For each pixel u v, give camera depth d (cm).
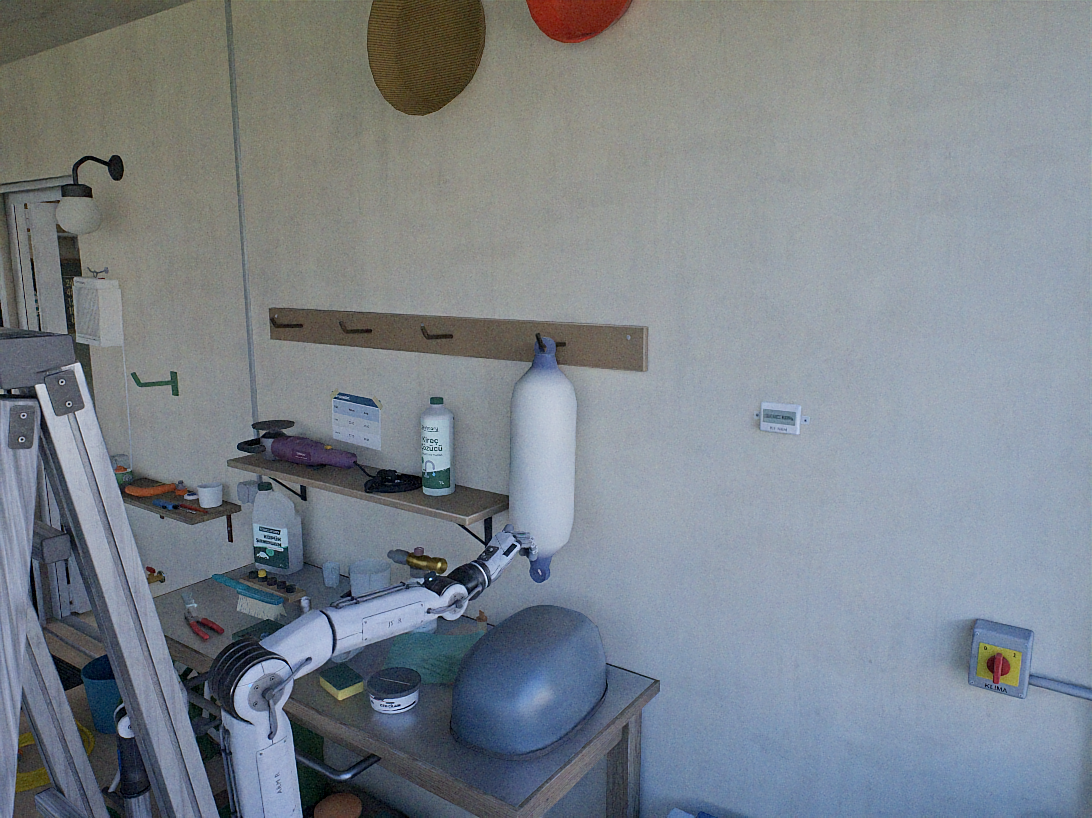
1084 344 127.7
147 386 278.3
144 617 90.6
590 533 189.8
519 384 175.1
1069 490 131.8
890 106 139.0
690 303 166.3
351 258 224.1
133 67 273.6
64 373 80.9
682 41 159.1
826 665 160.5
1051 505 133.6
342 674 180.0
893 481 147.8
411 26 198.0
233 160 248.8
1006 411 135.4
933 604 146.8
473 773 150.0
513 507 178.3
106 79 284.6
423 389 215.1
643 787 191.6
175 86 261.0
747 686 171.5
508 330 192.1
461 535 214.8
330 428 240.3
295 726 232.2
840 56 142.5
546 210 183.7
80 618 407.8
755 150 153.8
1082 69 122.7
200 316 271.8
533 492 174.5
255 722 119.1
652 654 184.5
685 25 158.2
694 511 172.8
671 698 183.2
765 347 158.3
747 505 165.4
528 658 158.7
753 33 150.8
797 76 147.3
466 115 193.2
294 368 246.2
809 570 159.7
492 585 210.8
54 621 404.4
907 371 143.6
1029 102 127.3
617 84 168.7
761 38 150.1
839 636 158.1
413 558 203.6
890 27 137.2
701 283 164.2
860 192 143.9
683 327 168.0
